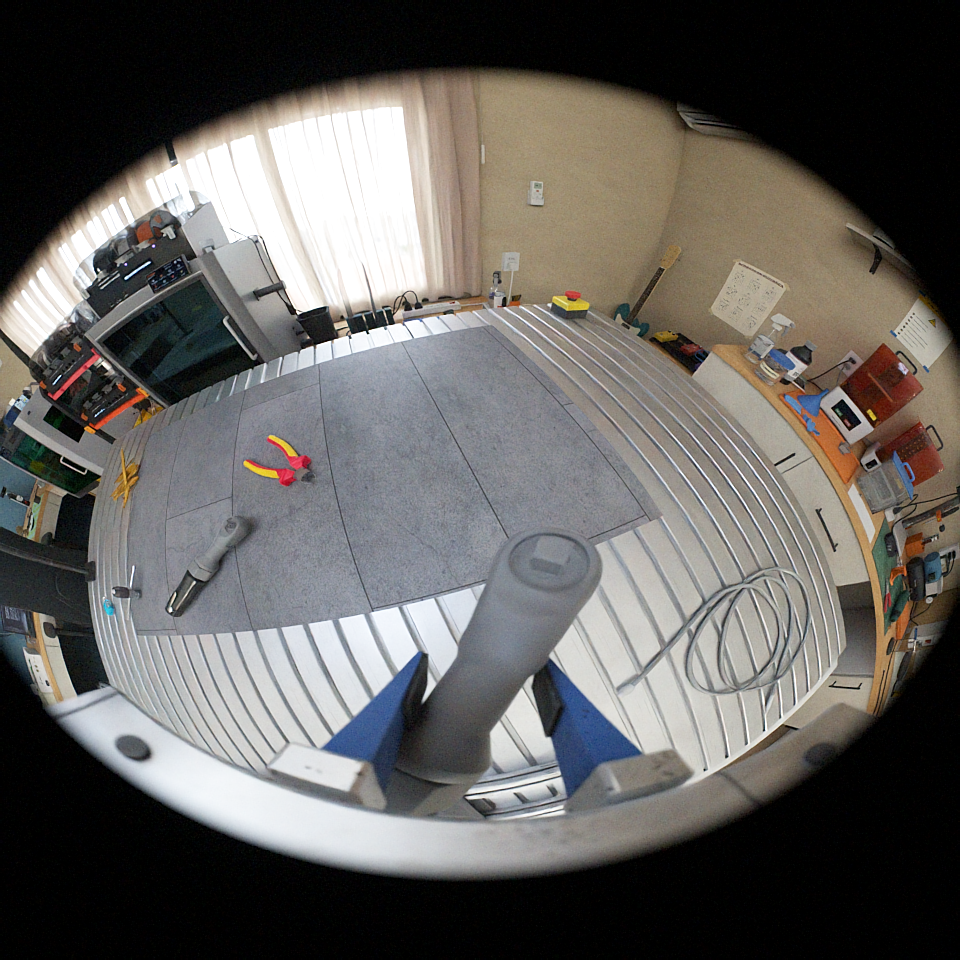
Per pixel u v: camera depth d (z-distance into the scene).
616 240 0.911
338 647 0.269
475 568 0.321
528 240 0.903
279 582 0.310
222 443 0.438
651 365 0.515
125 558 0.310
